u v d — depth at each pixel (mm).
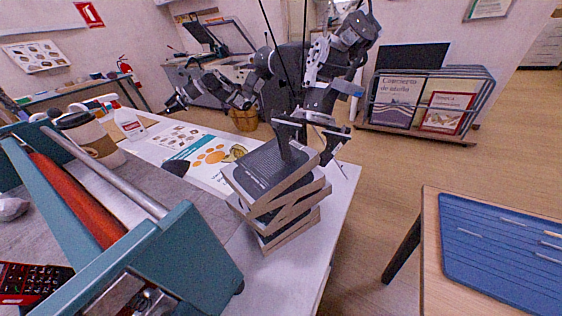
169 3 3159
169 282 216
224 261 301
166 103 677
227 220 361
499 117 2219
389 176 1700
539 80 2856
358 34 313
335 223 458
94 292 150
